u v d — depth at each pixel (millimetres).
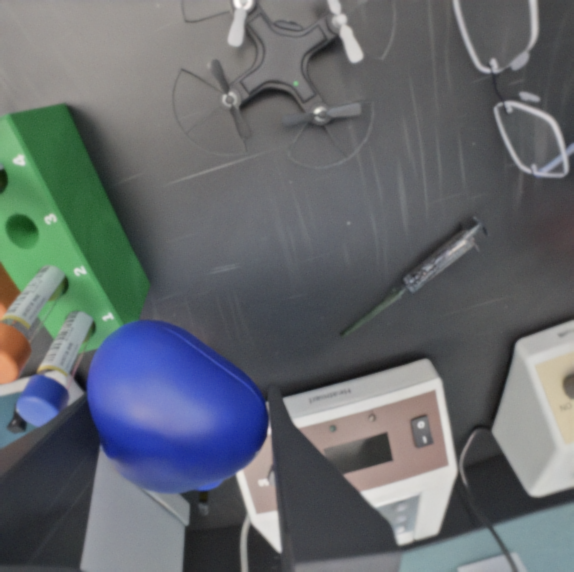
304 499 72
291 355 293
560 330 293
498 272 264
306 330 279
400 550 56
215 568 438
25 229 166
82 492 109
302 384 314
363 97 186
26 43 153
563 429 256
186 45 163
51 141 152
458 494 432
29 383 136
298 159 205
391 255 247
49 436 97
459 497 428
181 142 193
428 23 163
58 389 140
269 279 250
